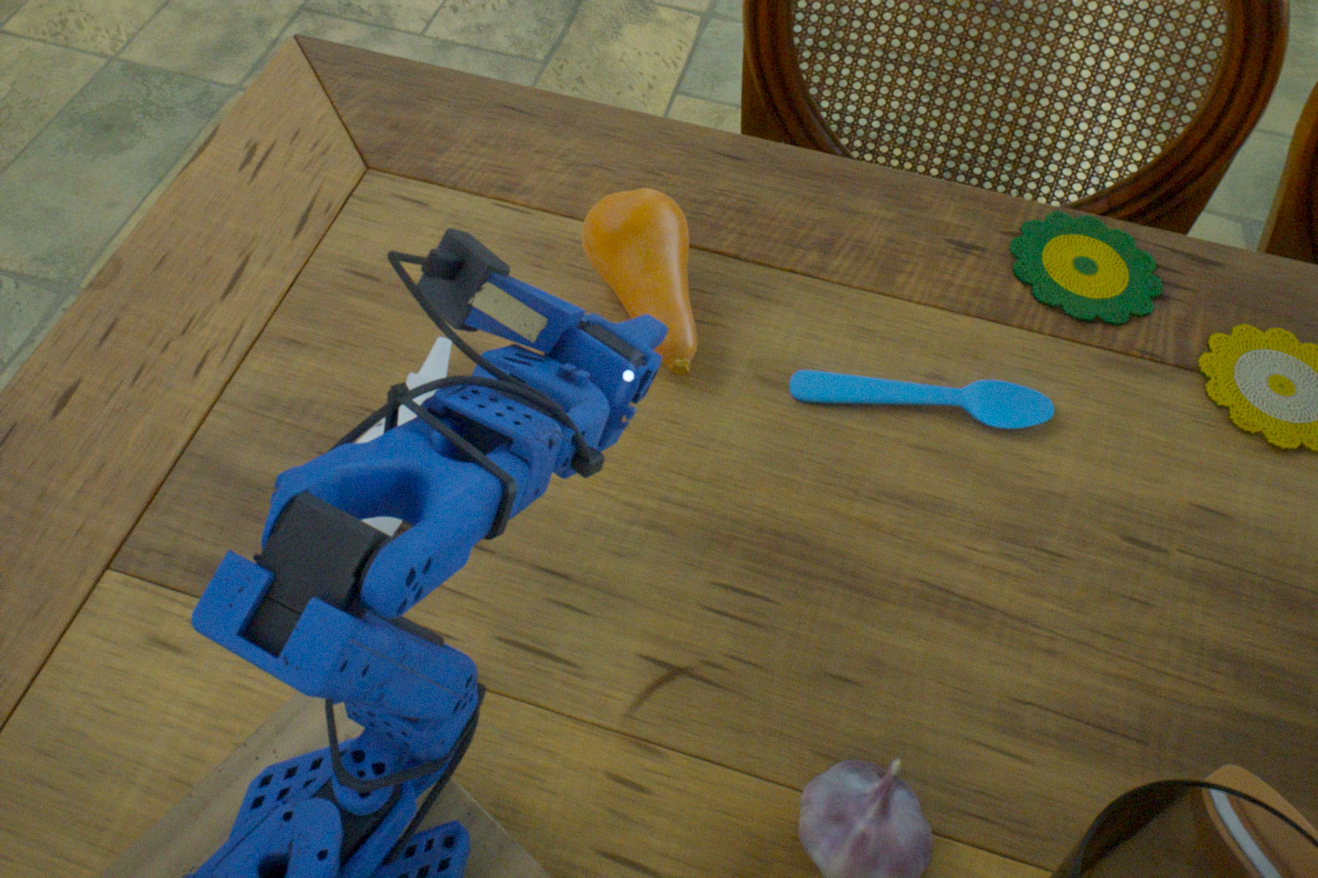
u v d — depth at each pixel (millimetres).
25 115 2057
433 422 481
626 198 788
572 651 640
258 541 677
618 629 650
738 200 884
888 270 842
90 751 594
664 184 893
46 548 669
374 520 658
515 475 474
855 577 677
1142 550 697
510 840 560
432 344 780
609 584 668
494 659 636
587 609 657
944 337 802
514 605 657
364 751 514
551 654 639
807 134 1191
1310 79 2277
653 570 675
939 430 750
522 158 906
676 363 754
